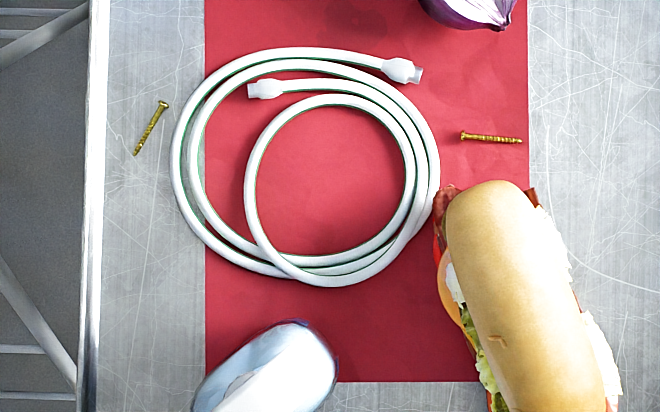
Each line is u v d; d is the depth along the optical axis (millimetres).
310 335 842
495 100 938
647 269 932
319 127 940
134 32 945
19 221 1785
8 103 1792
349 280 922
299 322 861
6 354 1778
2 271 983
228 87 934
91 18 925
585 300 932
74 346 1777
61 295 1780
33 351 1189
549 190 935
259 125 940
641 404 928
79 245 1782
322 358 830
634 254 933
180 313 936
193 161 933
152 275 937
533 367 844
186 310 936
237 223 938
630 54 938
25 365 1777
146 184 940
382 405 931
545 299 846
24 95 1792
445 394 931
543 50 940
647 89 937
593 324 880
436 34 941
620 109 937
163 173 940
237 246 931
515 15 941
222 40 943
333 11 943
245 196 931
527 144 937
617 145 936
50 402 1774
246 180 932
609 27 939
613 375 878
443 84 939
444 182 937
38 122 1790
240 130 940
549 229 882
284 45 942
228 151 940
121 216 939
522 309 844
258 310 935
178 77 943
